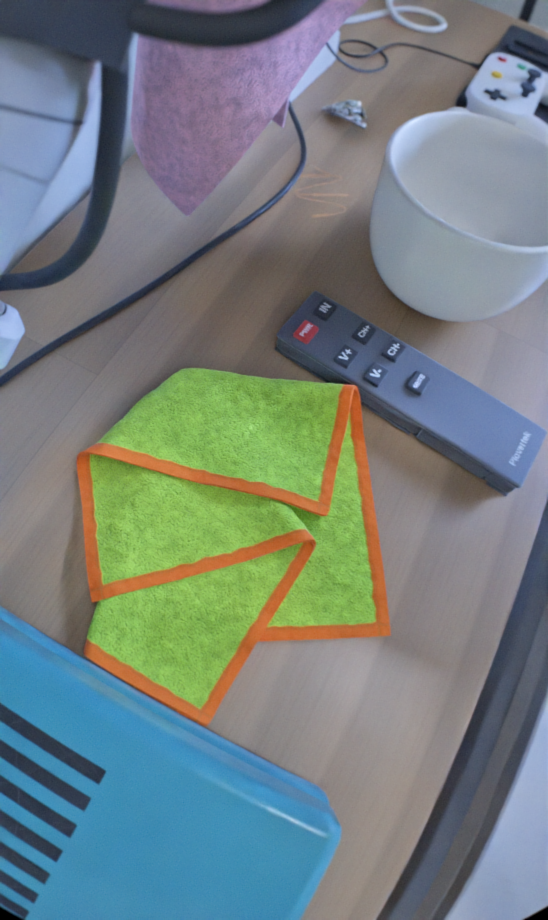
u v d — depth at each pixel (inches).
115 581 9.25
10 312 6.52
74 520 10.14
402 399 10.83
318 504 10.24
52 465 10.59
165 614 9.36
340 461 10.86
